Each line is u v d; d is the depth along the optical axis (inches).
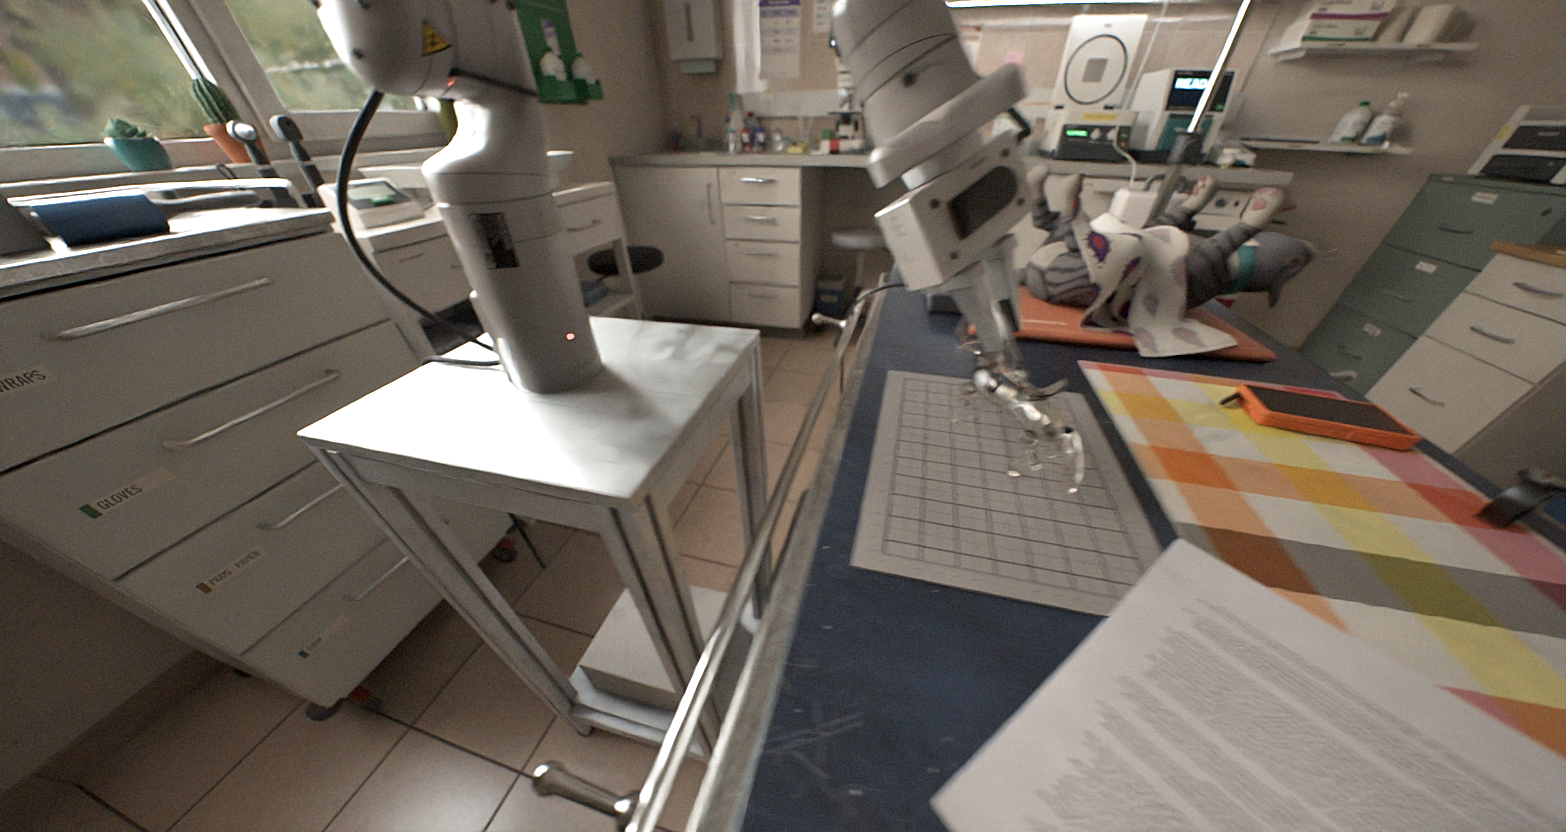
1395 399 63.10
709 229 82.73
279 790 30.96
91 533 19.64
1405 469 14.45
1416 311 65.47
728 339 20.63
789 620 12.85
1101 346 22.46
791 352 91.15
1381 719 8.20
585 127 71.62
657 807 8.82
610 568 47.79
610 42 73.29
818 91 81.46
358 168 41.84
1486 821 6.86
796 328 93.96
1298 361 21.43
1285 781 7.49
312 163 34.61
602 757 33.23
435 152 48.45
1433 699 8.46
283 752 32.98
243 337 23.86
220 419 23.47
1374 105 63.84
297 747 33.29
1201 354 21.48
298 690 29.03
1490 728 7.98
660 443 14.10
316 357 27.37
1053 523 12.61
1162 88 59.58
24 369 17.26
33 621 28.34
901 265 12.34
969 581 11.07
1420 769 7.50
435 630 41.70
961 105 8.85
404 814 30.04
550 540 51.00
